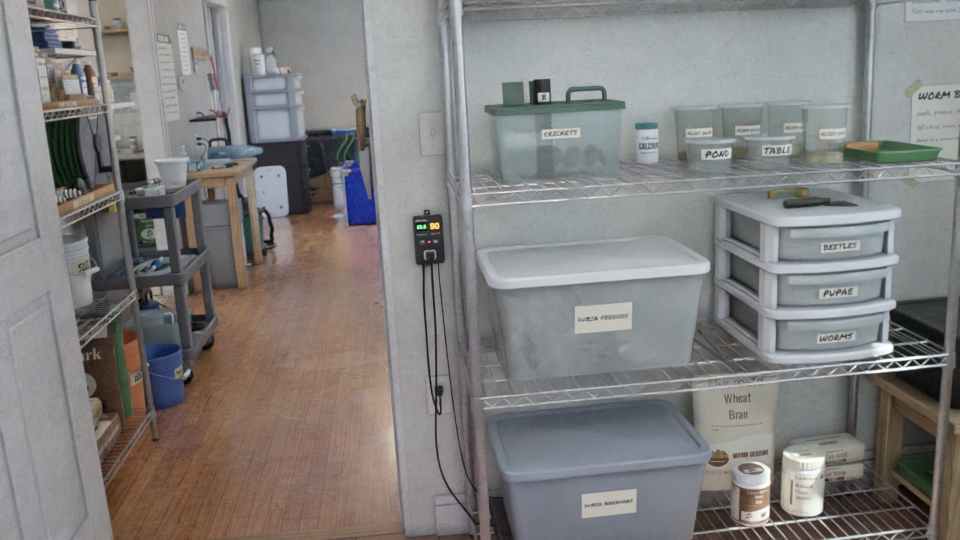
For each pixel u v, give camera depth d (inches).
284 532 103.98
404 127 91.41
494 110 77.50
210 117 243.09
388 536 102.25
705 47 93.01
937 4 94.66
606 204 95.66
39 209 85.01
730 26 92.80
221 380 158.71
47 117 128.91
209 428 136.89
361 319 193.60
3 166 77.82
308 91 404.86
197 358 172.10
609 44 91.83
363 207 312.03
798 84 95.04
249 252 262.97
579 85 92.44
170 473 121.58
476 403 78.89
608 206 95.74
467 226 75.27
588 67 92.12
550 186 94.53
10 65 81.14
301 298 214.68
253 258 265.75
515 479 81.84
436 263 95.03
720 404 95.53
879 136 97.41
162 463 124.93
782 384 102.93
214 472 121.29
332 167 361.26
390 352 98.27
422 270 94.45
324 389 151.56
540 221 95.27
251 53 338.85
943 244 101.25
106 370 121.94
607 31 91.50
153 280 150.84
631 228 96.58
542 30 90.74
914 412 95.93
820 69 94.93
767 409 95.83
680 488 84.87
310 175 366.98
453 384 98.35
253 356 171.60
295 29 398.07
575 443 87.53
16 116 81.85
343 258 258.78
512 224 95.00
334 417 138.90
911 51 95.62
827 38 94.25
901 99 96.73
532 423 93.00
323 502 111.24
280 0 394.52
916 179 98.97
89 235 148.42
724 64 93.65
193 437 133.68
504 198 94.26
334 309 203.02
